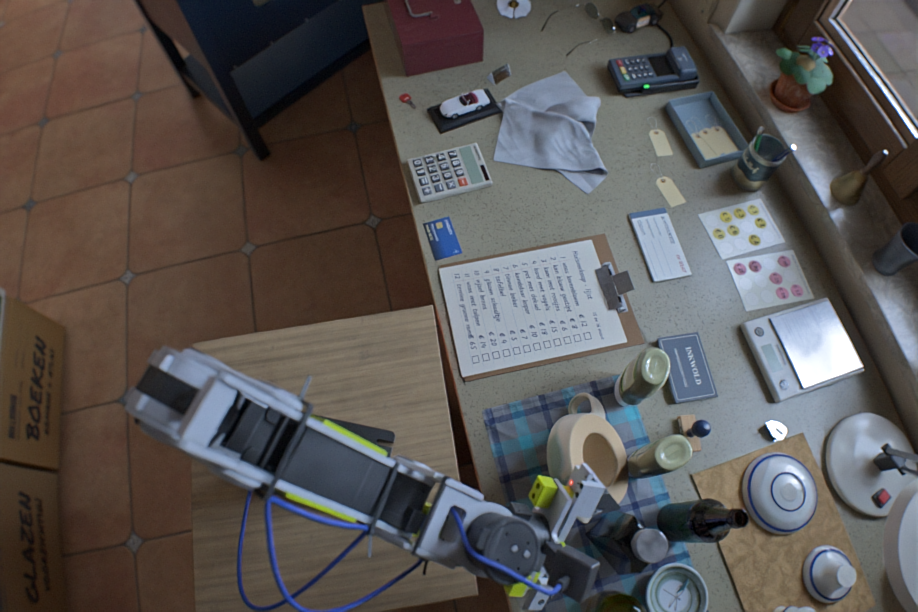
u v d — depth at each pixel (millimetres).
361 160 1983
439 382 846
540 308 936
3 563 1167
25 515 1311
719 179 1058
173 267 1795
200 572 726
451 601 1405
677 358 892
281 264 1804
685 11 1247
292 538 750
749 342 907
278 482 431
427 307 897
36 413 1465
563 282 957
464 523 518
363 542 750
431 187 1023
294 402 436
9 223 1865
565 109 1072
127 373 1643
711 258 985
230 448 493
